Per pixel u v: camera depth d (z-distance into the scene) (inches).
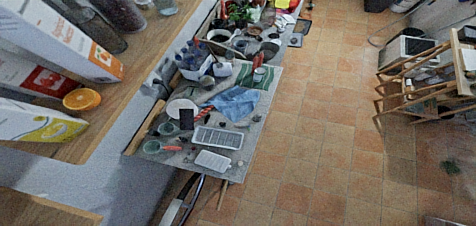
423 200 57.08
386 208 56.27
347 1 98.20
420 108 57.82
